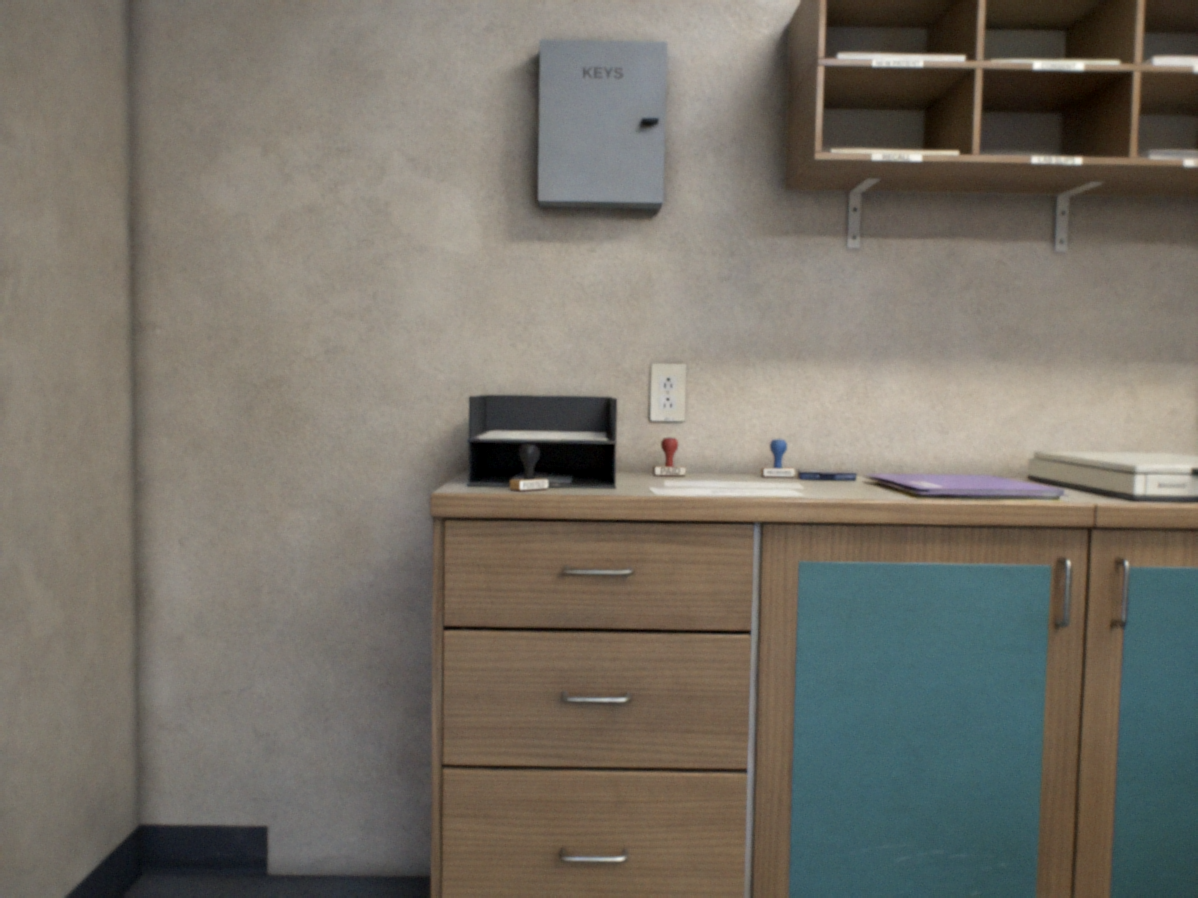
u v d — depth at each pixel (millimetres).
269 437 2188
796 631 1741
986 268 2174
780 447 2100
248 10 2129
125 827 2172
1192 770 1760
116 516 2107
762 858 1767
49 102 1824
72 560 1931
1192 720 1754
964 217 2166
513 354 2180
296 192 2154
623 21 2135
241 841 2244
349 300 2170
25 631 1774
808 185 2100
